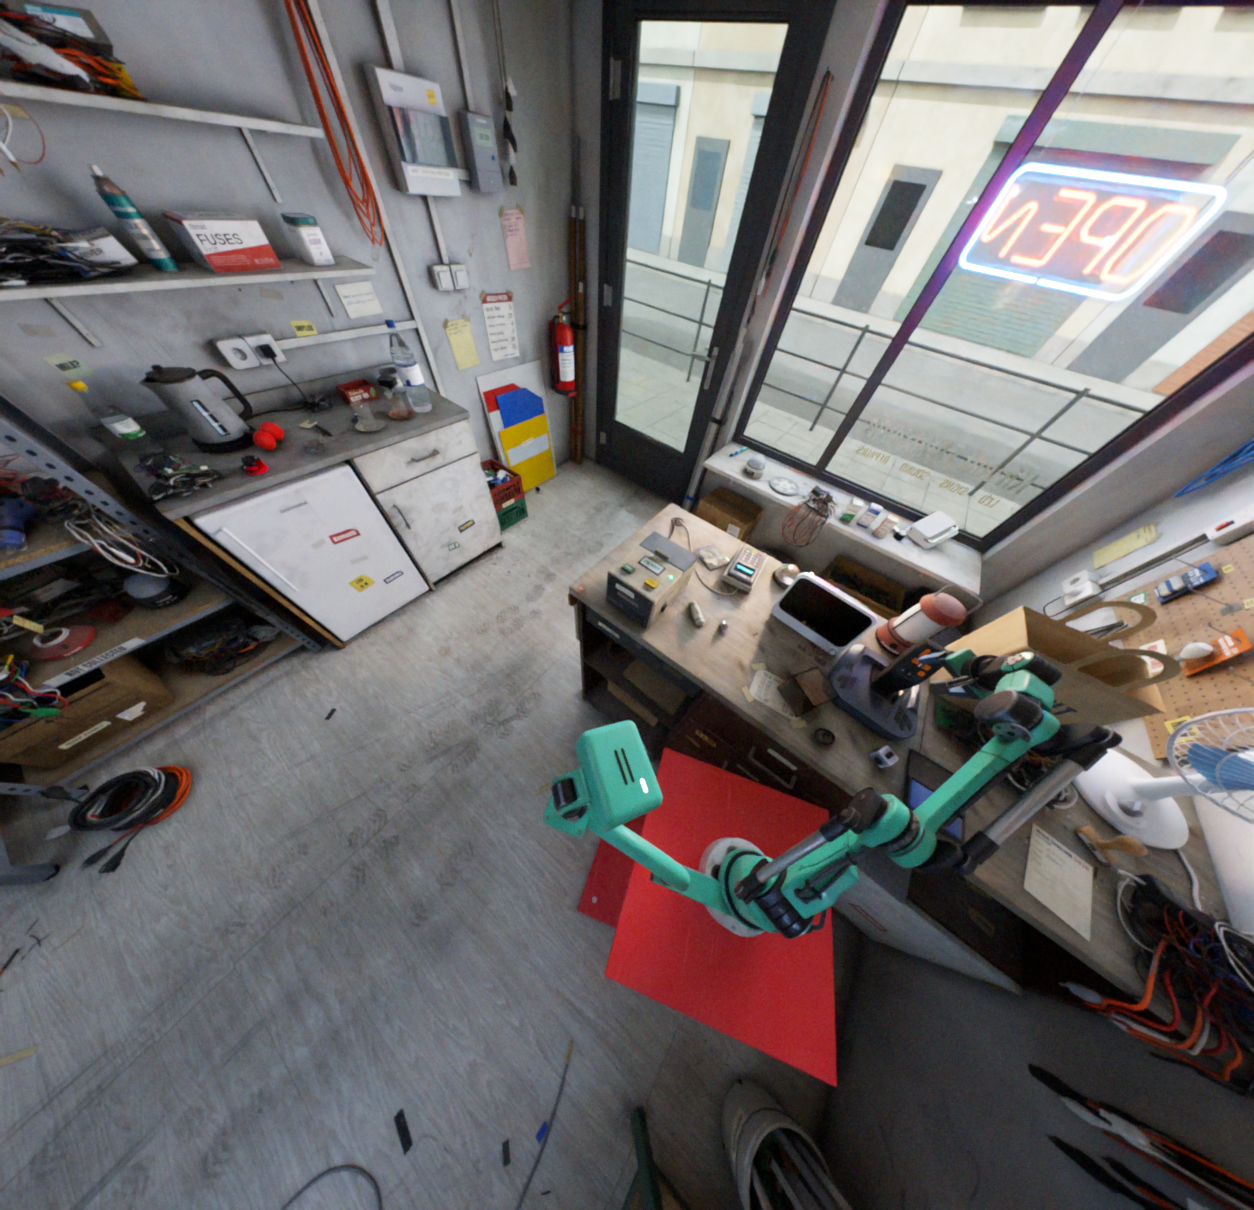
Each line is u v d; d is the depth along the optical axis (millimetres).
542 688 1705
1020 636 679
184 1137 875
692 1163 934
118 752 1354
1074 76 962
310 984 1050
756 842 685
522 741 1544
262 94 996
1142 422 1241
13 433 791
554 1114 957
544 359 2234
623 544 1039
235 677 1462
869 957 1184
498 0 1251
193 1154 863
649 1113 975
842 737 742
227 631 1469
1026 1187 634
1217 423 1105
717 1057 1050
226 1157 865
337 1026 1008
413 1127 920
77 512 930
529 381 2222
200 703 1409
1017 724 371
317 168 1141
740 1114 918
